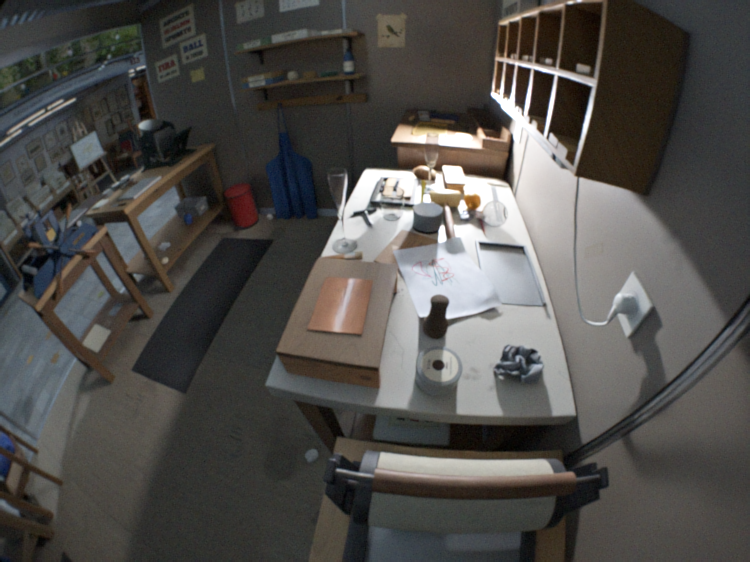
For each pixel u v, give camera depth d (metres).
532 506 0.309
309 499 1.055
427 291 0.763
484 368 0.600
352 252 0.847
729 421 0.149
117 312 1.566
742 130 0.131
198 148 2.106
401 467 0.372
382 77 1.748
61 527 0.524
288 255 2.248
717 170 0.194
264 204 2.640
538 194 0.913
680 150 0.262
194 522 0.885
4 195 2.340
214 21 1.418
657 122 0.273
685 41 0.163
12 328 1.500
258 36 1.547
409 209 1.056
